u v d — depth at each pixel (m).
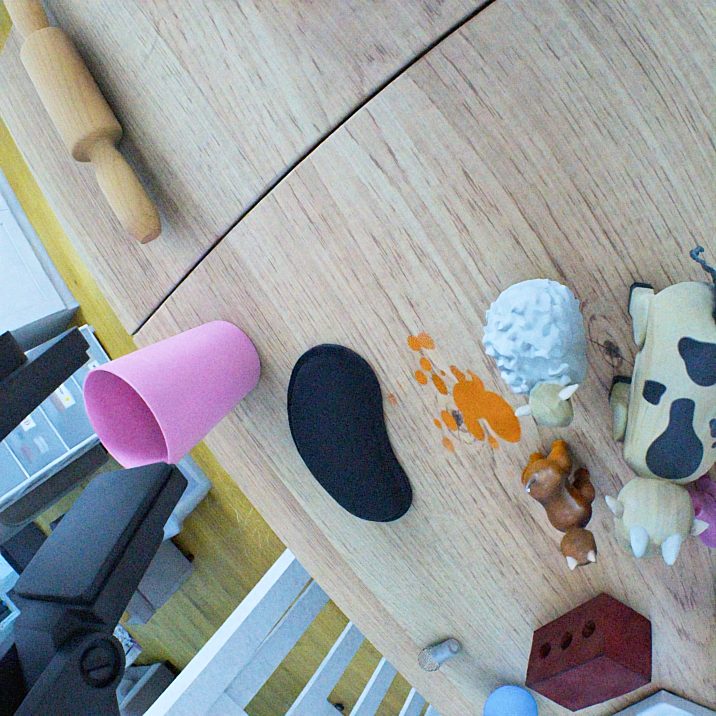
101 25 0.248
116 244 0.324
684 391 0.143
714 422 0.144
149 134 0.271
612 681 0.242
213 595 2.155
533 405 0.186
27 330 1.429
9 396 0.064
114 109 0.273
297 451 0.334
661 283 0.192
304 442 0.299
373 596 0.376
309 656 2.041
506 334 0.188
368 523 0.337
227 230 0.280
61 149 0.309
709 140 0.157
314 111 0.224
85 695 0.061
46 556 0.083
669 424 0.152
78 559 0.078
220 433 0.362
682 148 0.164
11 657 0.067
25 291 1.427
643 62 0.156
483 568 0.311
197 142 0.259
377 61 0.201
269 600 0.473
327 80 0.214
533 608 0.309
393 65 0.199
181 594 2.335
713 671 0.267
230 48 0.225
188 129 0.258
